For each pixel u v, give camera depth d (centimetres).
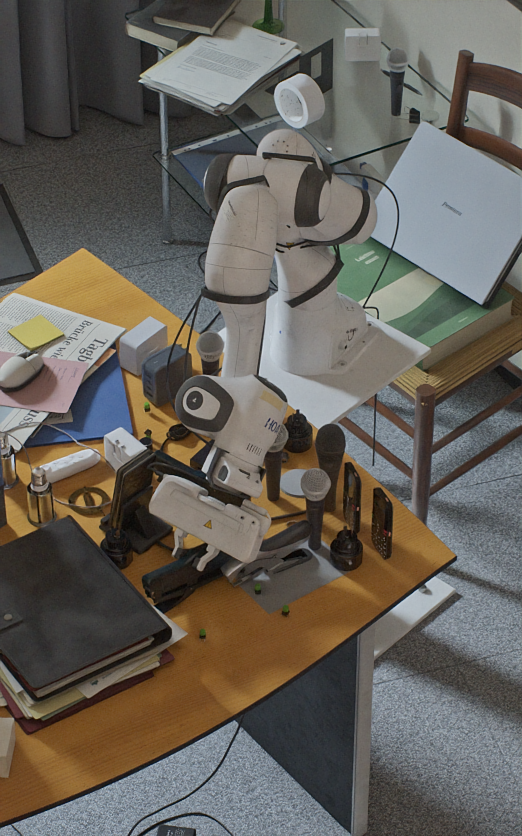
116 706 387.0
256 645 397.3
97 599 395.5
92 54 639.7
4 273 597.0
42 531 408.0
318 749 458.1
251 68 543.6
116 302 467.0
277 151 419.0
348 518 416.6
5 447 422.2
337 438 410.4
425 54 550.3
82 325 458.0
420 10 545.5
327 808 465.2
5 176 629.9
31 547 405.0
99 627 390.7
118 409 441.8
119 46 631.0
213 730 383.9
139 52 629.9
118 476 406.5
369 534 417.2
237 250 401.5
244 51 549.2
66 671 383.6
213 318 583.1
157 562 412.3
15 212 617.2
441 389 492.9
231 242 401.9
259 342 411.7
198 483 417.2
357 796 452.8
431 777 472.9
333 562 410.3
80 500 424.2
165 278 595.9
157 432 437.9
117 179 628.3
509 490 536.4
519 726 483.0
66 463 428.3
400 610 506.5
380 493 405.6
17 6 611.0
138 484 411.0
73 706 385.5
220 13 556.6
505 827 462.9
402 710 486.7
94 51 638.7
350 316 464.7
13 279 595.8
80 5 631.3
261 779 473.0
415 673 494.4
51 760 378.3
